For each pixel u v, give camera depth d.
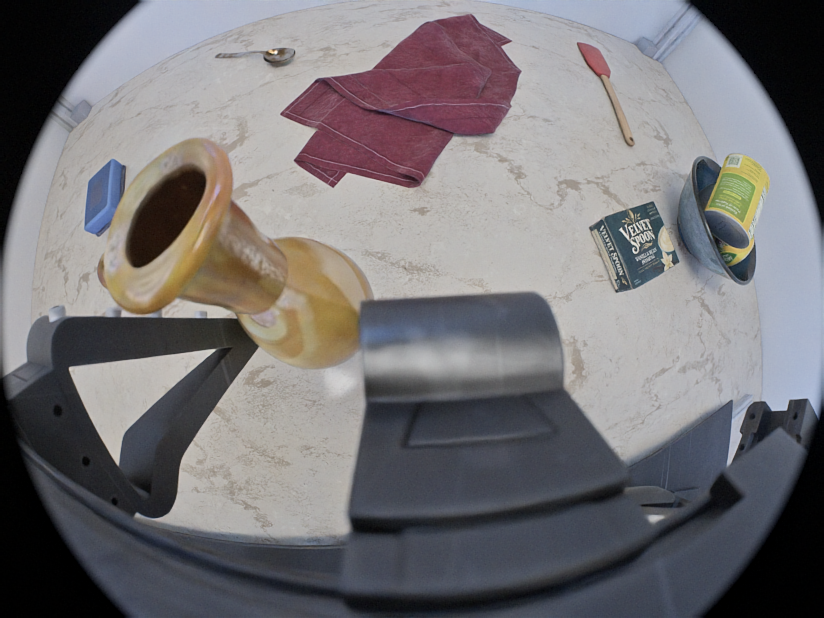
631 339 0.303
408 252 0.291
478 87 0.293
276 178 0.288
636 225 0.278
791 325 0.252
